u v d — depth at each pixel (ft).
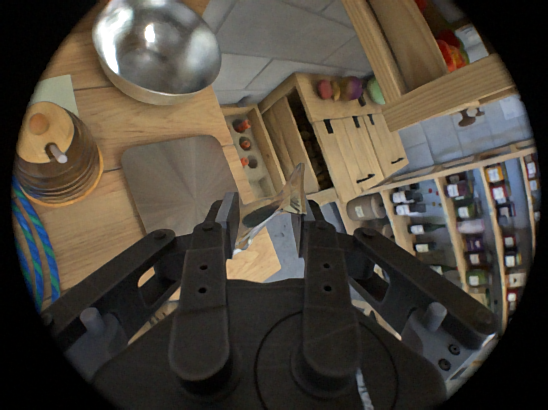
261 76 2.682
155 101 1.086
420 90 0.778
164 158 1.164
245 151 3.431
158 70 1.292
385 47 0.866
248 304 0.206
